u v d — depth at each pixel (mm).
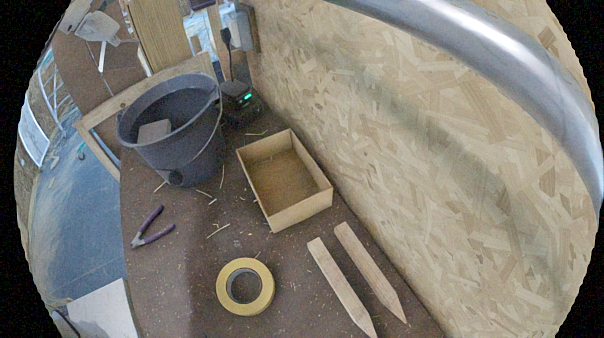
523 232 185
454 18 59
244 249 554
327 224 585
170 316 448
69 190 1710
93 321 411
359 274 506
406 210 389
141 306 454
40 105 1976
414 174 333
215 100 814
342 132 479
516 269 202
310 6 359
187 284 499
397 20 82
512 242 203
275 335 432
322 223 587
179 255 544
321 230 576
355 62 338
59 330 159
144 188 678
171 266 525
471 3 56
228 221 601
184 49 778
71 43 427
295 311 463
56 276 1116
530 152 155
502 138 181
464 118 215
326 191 546
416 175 330
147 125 604
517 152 169
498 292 238
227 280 483
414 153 314
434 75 225
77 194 1673
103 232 1434
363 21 276
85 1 189
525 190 172
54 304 760
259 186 658
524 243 185
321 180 597
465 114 212
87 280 1174
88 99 650
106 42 329
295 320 451
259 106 813
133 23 572
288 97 671
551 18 63
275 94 769
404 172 353
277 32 529
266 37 608
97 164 1897
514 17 108
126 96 741
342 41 338
